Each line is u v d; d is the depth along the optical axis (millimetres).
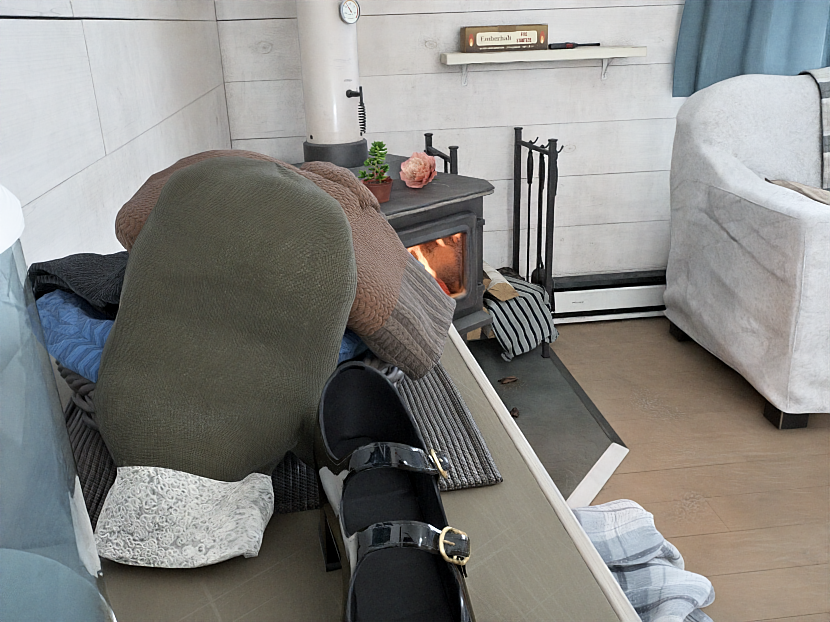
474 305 2295
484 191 2146
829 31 2755
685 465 2093
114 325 475
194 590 425
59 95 994
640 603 1386
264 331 481
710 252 2512
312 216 477
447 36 2667
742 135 2488
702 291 2535
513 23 2676
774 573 1683
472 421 583
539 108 2795
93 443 573
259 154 607
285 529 474
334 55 2118
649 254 3058
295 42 2617
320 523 453
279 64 2637
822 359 2116
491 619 397
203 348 470
